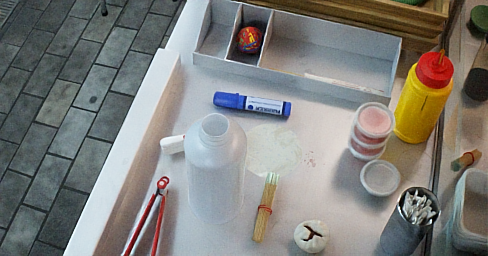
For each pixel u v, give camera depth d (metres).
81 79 2.236
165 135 1.053
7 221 1.889
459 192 0.874
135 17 2.419
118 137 1.012
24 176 1.992
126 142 1.005
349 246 0.913
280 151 1.024
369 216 0.943
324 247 0.897
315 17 1.148
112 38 2.357
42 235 1.857
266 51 1.156
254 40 1.114
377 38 1.096
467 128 1.036
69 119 2.128
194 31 1.199
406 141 1.018
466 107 1.064
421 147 1.017
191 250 0.922
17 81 2.242
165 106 1.091
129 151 0.995
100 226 0.914
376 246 0.911
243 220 0.950
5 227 1.878
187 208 0.967
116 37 2.359
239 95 1.072
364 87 1.088
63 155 2.039
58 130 2.104
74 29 2.394
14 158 2.036
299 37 1.162
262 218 0.932
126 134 1.015
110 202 0.938
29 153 2.046
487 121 1.043
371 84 1.099
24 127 2.114
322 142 1.032
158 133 1.056
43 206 1.922
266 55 1.150
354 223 0.937
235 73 1.128
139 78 2.229
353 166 1.001
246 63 1.140
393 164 0.999
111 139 2.072
